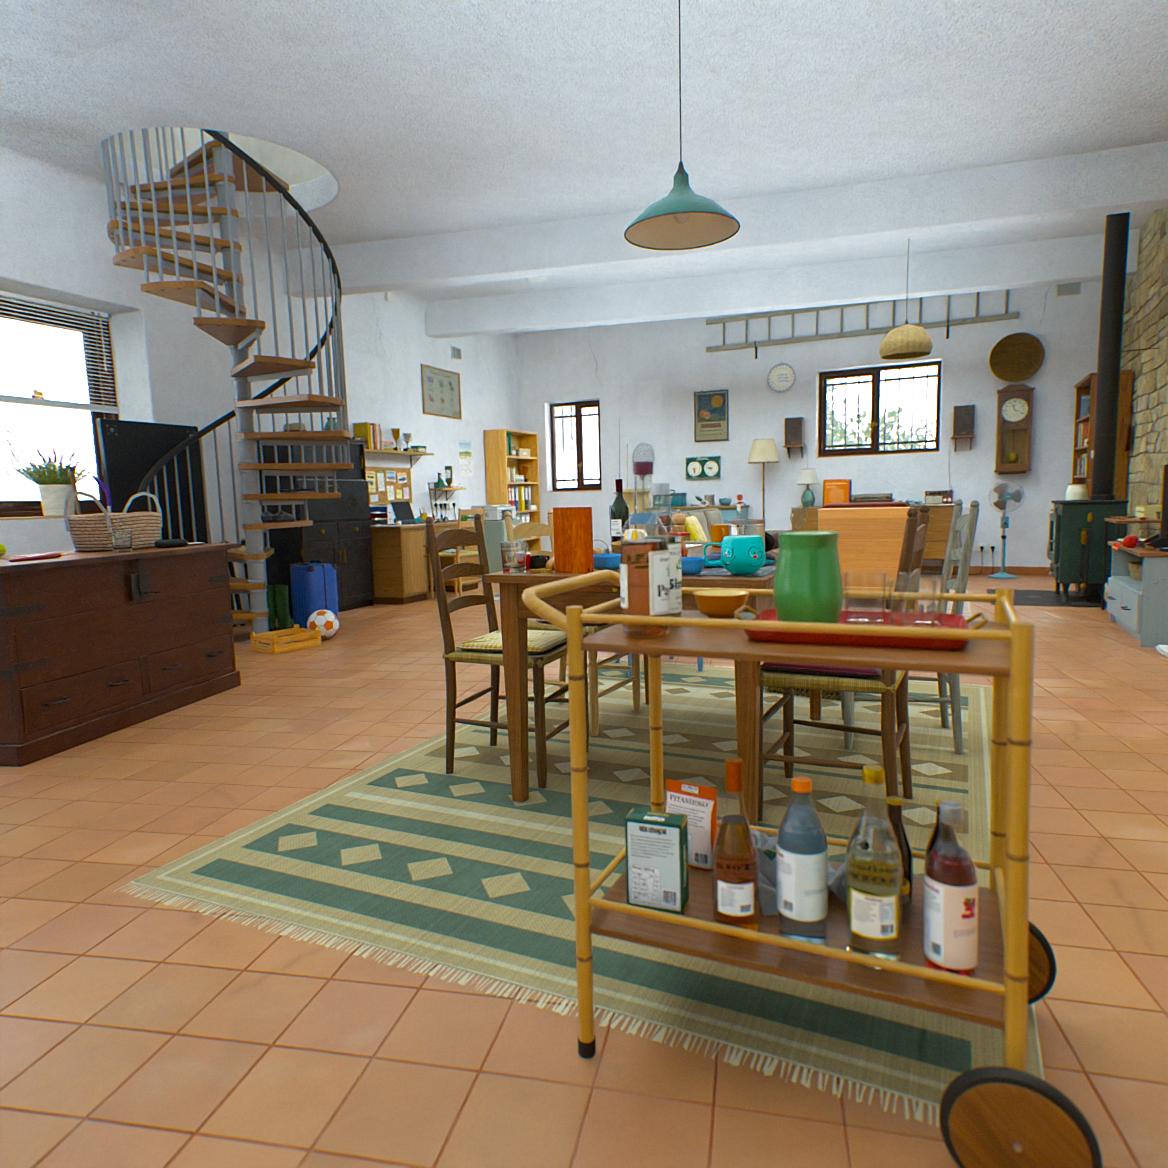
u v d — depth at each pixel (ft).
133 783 9.543
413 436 28.927
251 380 18.237
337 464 19.322
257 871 7.128
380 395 27.227
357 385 26.174
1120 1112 4.238
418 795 8.804
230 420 21.633
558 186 18.837
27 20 12.294
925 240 23.934
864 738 10.383
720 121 15.850
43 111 15.009
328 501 23.026
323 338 20.019
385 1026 5.007
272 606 20.171
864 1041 4.750
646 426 33.529
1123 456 24.089
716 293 26.836
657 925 4.580
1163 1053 4.661
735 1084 4.446
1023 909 3.622
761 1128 4.146
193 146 20.551
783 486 31.457
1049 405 27.522
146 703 12.310
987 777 8.920
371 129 15.796
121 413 20.001
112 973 5.698
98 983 5.589
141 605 12.274
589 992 4.632
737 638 4.421
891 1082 4.430
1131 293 24.661
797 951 4.297
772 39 13.110
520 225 21.379
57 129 15.702
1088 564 20.979
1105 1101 4.310
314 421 24.444
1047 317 27.286
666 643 4.330
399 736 11.059
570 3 12.001
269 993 5.386
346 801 8.699
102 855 7.611
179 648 13.054
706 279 26.866
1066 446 27.447
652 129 16.088
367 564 24.645
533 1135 4.138
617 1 11.988
